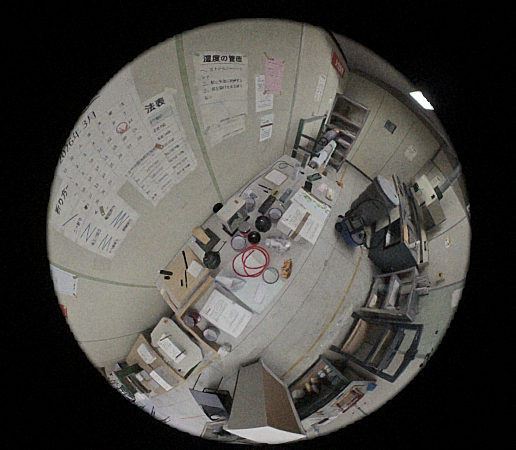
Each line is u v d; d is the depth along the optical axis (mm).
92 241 161
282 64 242
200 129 380
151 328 817
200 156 491
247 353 1084
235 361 1016
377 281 1317
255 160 894
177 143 344
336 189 1030
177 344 574
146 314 672
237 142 615
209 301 619
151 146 257
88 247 140
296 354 1066
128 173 235
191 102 242
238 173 840
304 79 433
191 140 388
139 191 322
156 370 334
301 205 906
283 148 1112
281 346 1133
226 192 873
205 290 648
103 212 192
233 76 232
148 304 667
